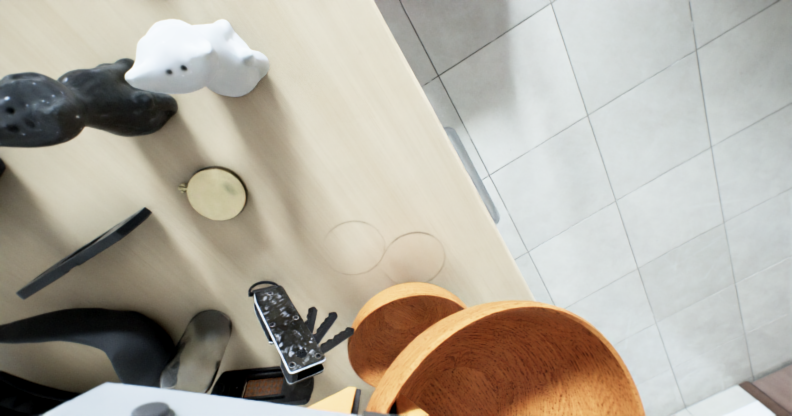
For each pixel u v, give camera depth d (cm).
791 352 198.4
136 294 31.7
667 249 154.8
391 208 31.8
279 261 32.4
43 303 30.7
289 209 30.4
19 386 32.4
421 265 34.8
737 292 172.5
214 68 16.4
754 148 139.1
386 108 28.1
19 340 27.7
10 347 32.0
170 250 30.4
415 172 30.7
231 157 27.9
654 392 197.4
